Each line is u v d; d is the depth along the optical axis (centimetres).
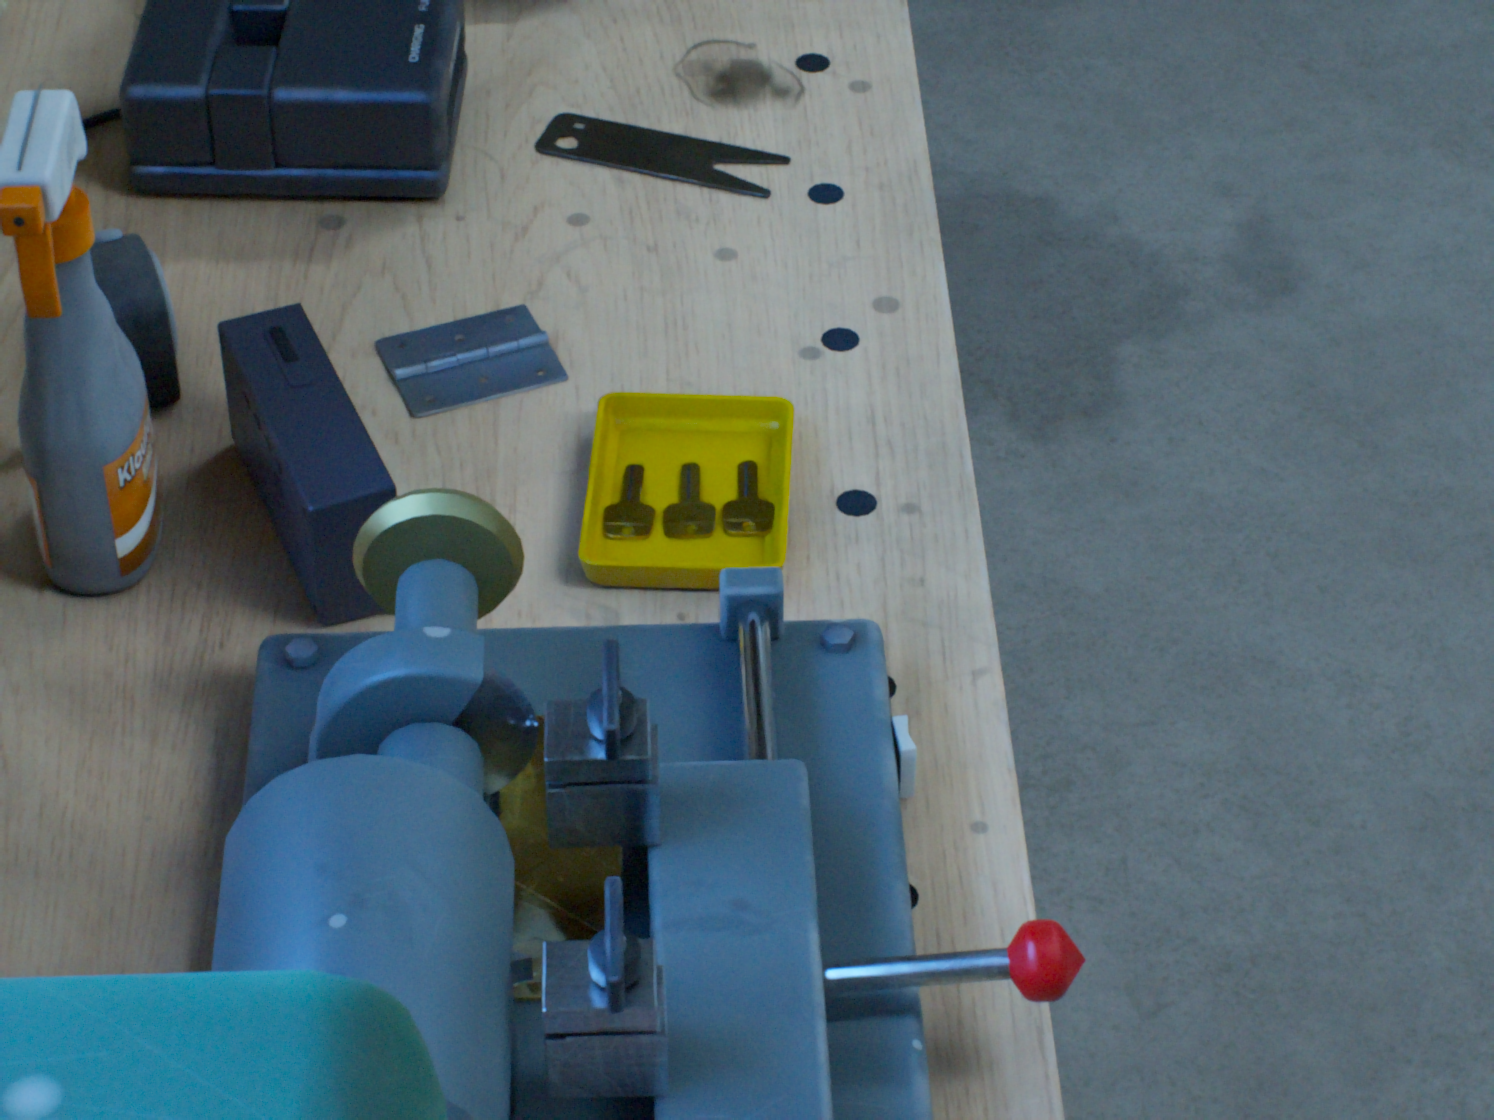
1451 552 283.8
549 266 163.3
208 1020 48.6
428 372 156.6
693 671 136.5
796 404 155.2
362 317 160.2
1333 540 285.0
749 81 175.4
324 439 142.3
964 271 313.9
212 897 131.8
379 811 114.4
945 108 334.5
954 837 134.3
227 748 138.1
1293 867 256.2
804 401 155.3
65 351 138.4
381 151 164.8
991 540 285.0
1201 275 313.4
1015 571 282.0
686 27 179.5
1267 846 257.9
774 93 174.6
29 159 130.9
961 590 145.4
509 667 136.7
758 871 123.8
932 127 332.0
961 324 307.8
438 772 117.1
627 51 177.7
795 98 174.4
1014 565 282.6
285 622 143.9
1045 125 332.2
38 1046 48.2
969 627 143.7
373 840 113.3
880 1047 121.5
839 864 128.4
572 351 158.2
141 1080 47.7
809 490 150.5
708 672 136.4
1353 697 270.4
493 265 163.3
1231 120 332.9
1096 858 257.0
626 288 161.9
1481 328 307.3
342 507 139.5
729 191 168.0
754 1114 115.2
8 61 177.1
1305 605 278.8
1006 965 120.6
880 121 172.7
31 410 139.6
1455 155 328.3
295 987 49.4
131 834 134.4
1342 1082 240.3
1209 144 329.7
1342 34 344.8
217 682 141.1
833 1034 122.0
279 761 132.6
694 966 120.3
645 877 127.9
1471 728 267.7
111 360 140.1
